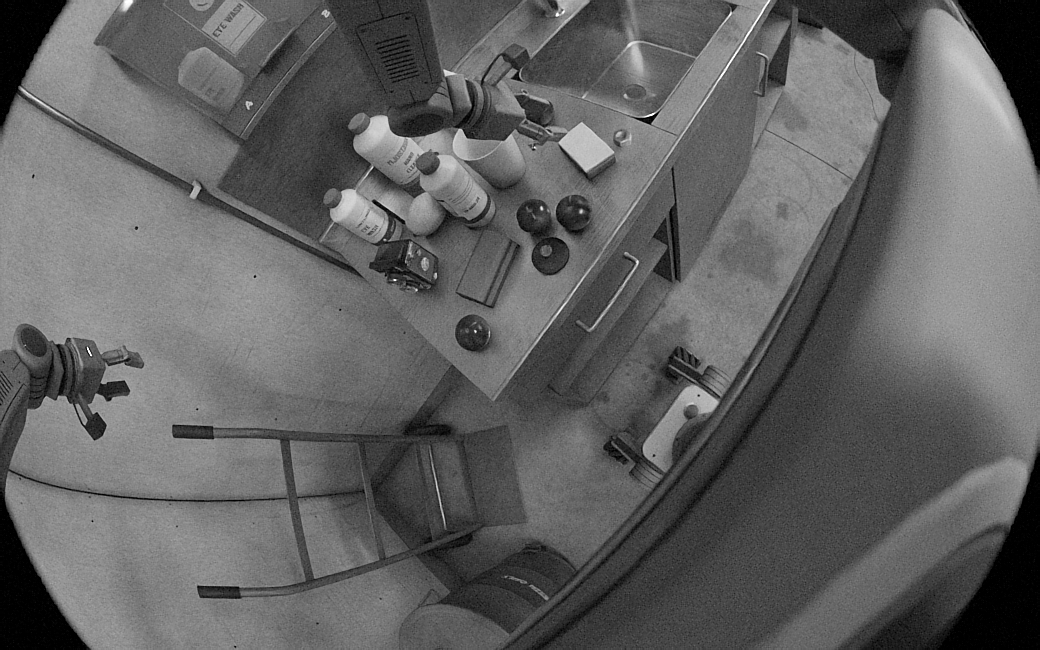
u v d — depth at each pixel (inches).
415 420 64.58
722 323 53.16
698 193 36.92
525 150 30.02
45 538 9.20
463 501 61.61
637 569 3.00
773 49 38.30
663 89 37.22
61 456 16.76
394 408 57.87
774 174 54.28
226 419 34.45
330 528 49.77
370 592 42.89
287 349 37.19
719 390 39.66
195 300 26.31
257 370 35.24
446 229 30.95
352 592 40.81
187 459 31.75
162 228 21.10
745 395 4.92
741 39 24.89
